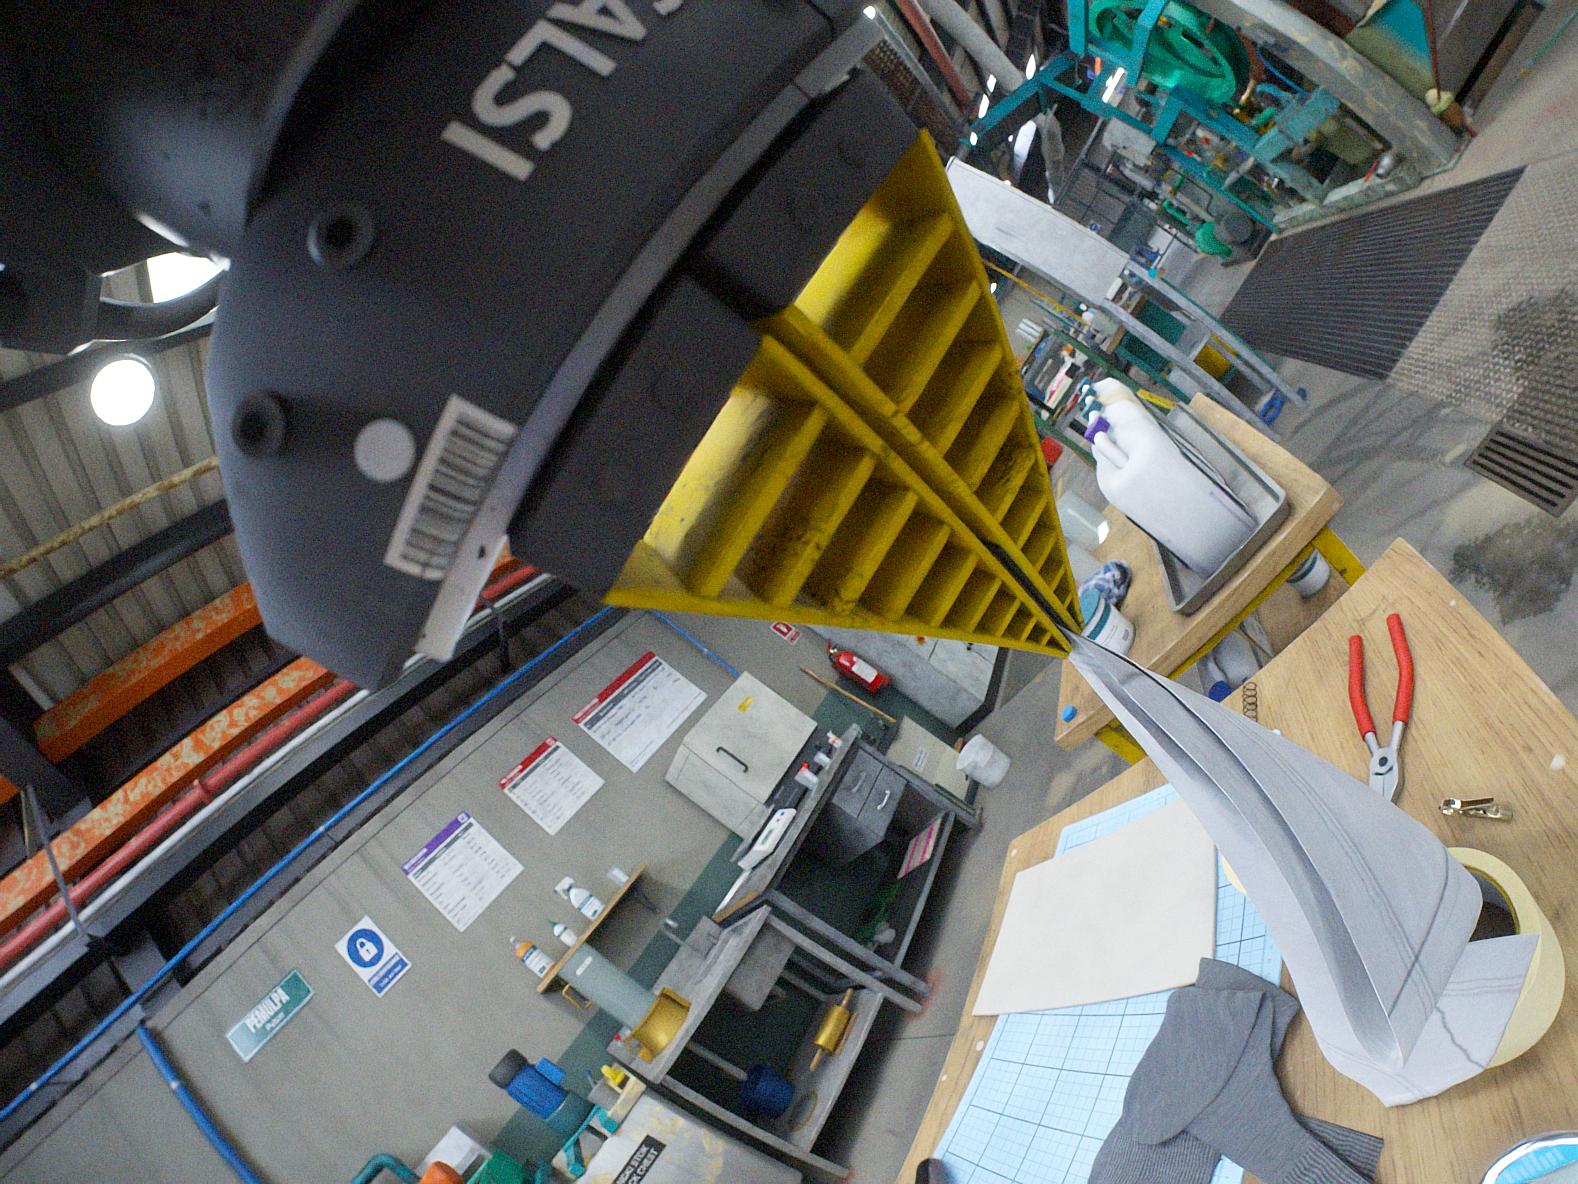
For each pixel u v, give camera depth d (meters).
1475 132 0.631
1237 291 3.133
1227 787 0.108
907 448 0.080
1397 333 1.090
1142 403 0.957
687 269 0.058
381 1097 1.132
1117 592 0.929
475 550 0.059
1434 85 0.639
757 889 1.845
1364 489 1.110
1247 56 1.348
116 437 1.207
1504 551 0.534
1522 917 0.070
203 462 1.587
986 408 0.090
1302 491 0.518
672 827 2.517
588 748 2.629
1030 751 2.569
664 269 0.058
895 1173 1.056
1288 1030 0.167
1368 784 0.220
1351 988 0.082
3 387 0.623
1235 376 2.543
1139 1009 0.282
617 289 0.056
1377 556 0.966
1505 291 0.577
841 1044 1.632
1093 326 2.641
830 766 2.374
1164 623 0.725
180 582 1.785
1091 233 1.773
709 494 0.077
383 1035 1.312
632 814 2.481
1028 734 2.733
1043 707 2.776
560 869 2.146
